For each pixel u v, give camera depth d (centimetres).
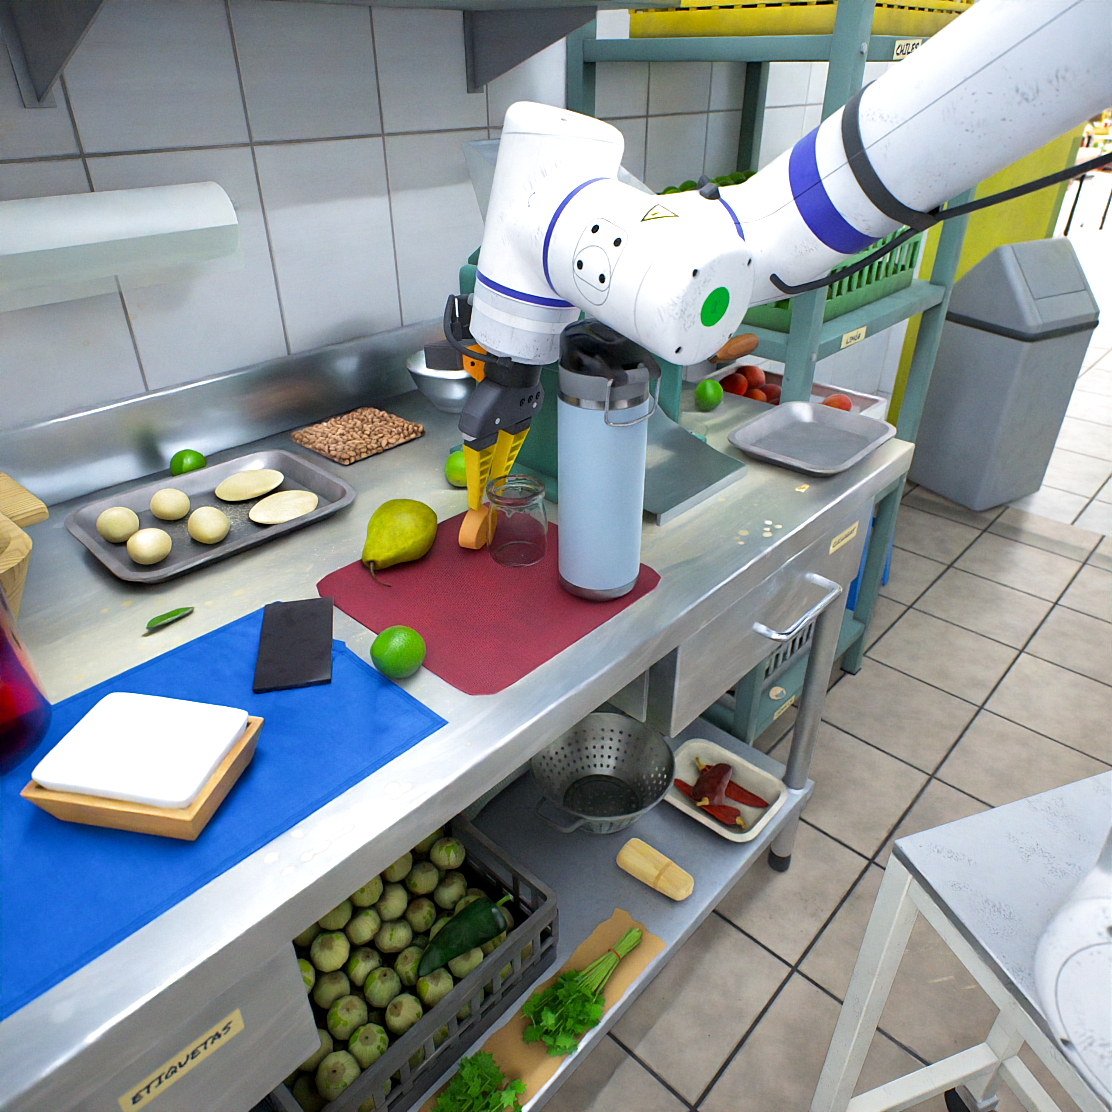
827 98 107.0
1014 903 69.6
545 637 74.3
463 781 61.0
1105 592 238.8
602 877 129.8
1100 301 527.2
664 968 139.9
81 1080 44.3
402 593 80.5
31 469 93.5
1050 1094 122.9
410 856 116.6
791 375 126.0
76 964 47.6
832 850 160.8
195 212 89.6
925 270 265.2
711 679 89.9
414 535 82.5
